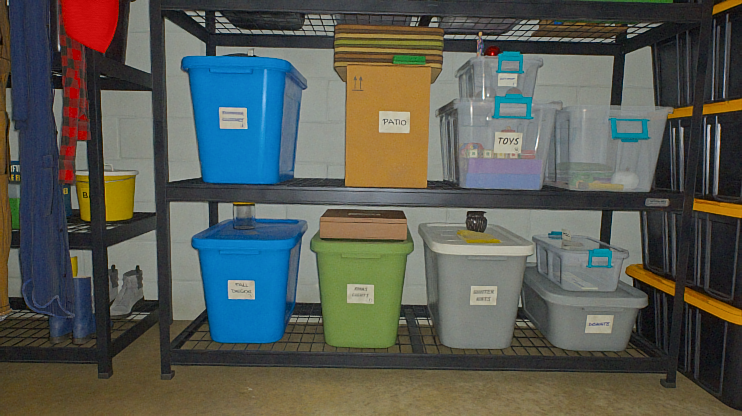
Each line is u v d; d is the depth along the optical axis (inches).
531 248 71.19
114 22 60.65
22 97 60.91
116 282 90.36
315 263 96.11
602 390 71.72
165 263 69.99
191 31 80.07
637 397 69.85
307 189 69.02
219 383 71.26
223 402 65.92
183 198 69.11
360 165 69.10
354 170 69.16
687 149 76.39
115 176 79.36
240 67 66.82
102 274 70.10
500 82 70.83
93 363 71.78
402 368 72.28
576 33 84.23
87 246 69.83
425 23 75.67
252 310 73.14
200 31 84.28
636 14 66.69
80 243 69.77
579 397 69.48
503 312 72.89
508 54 69.07
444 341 74.89
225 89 68.10
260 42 89.36
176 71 91.49
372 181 69.41
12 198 70.10
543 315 79.27
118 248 95.36
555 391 71.10
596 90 92.59
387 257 70.43
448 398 68.36
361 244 69.47
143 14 90.23
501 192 69.31
